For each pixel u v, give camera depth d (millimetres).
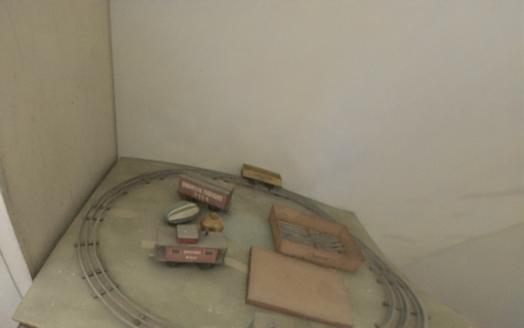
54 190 640
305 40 549
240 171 895
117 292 576
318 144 683
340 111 612
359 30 536
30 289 594
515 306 704
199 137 854
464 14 529
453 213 736
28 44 369
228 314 533
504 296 716
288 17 536
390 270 575
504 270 727
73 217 778
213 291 573
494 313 718
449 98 586
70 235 704
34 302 571
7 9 325
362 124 621
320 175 754
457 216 741
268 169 841
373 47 547
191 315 537
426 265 831
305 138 688
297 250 598
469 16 530
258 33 556
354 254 586
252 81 627
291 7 529
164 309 549
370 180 705
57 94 513
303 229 691
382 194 725
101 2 556
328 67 567
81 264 623
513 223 743
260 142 776
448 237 785
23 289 684
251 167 836
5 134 413
